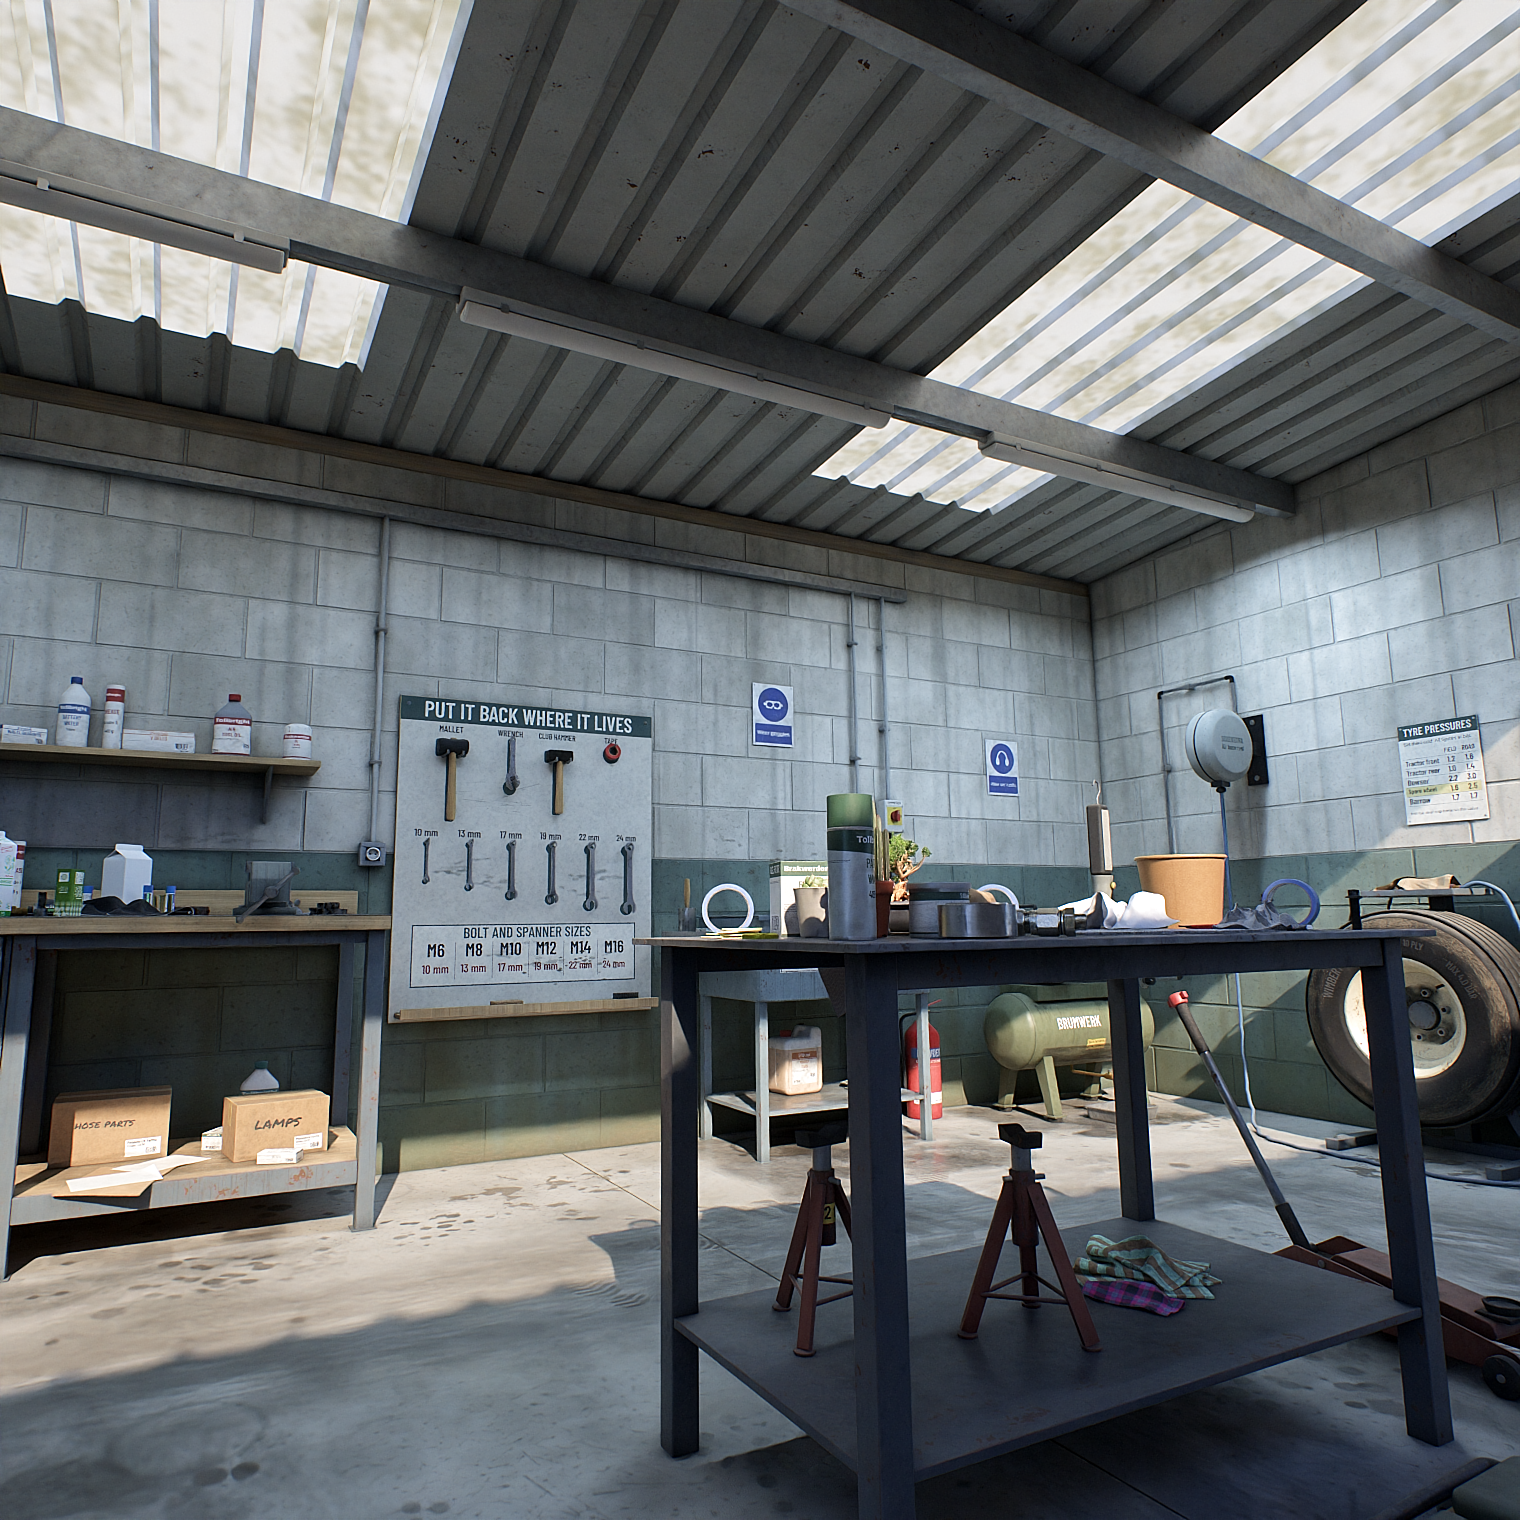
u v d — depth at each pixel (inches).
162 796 138.02
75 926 108.33
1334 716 177.19
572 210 113.93
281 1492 63.61
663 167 109.90
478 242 118.05
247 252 105.94
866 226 119.28
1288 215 112.17
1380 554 172.18
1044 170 111.26
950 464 173.29
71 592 136.40
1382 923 150.46
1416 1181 70.30
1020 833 208.50
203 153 103.83
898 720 197.98
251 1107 120.12
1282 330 142.38
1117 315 137.39
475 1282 100.43
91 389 143.03
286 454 151.76
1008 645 214.26
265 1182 114.40
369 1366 81.60
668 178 110.49
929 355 144.99
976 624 210.90
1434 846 161.85
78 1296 97.83
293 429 153.49
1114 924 76.49
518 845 158.87
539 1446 68.84
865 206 116.76
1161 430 165.72
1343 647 176.56
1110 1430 70.13
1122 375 150.00
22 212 110.21
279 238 107.03
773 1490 63.21
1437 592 163.76
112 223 100.88
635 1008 164.02
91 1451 68.84
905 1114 184.12
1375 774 170.45
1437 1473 64.29
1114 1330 65.63
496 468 168.32
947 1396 56.83
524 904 158.01
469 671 160.02
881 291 130.19
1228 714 183.29
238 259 106.40
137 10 90.08
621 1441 69.38
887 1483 48.37
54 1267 106.26
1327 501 180.77
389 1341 86.45
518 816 159.52
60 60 93.09
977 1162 147.06
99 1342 86.92
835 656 193.16
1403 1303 69.63
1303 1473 64.46
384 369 140.20
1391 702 168.92
